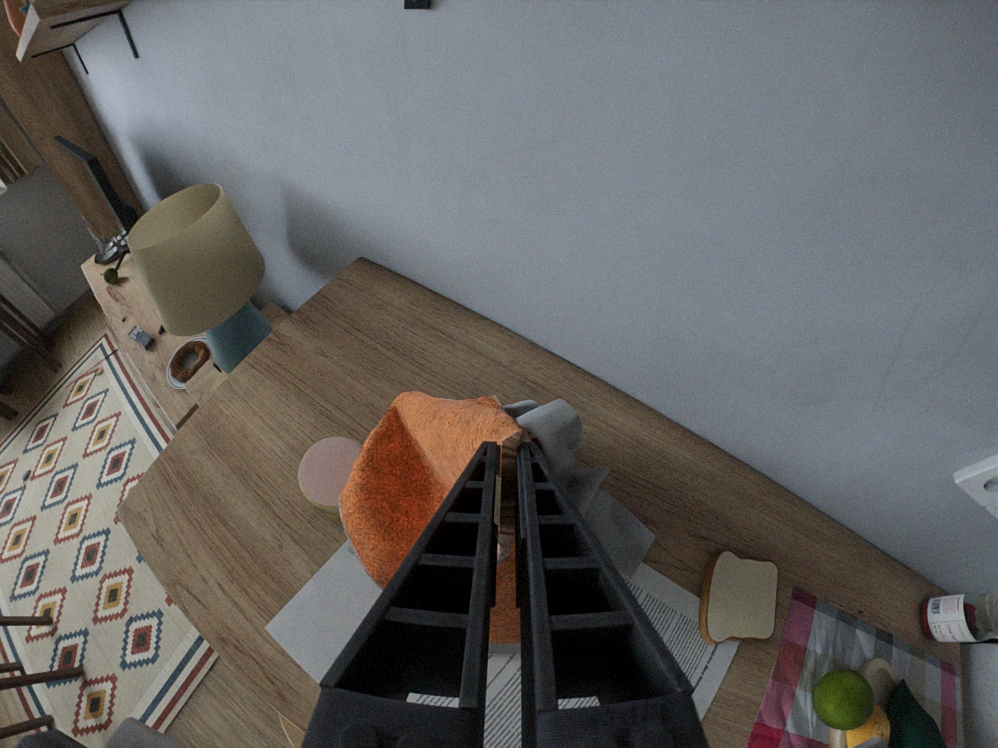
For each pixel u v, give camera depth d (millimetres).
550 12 184
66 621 657
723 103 178
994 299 120
